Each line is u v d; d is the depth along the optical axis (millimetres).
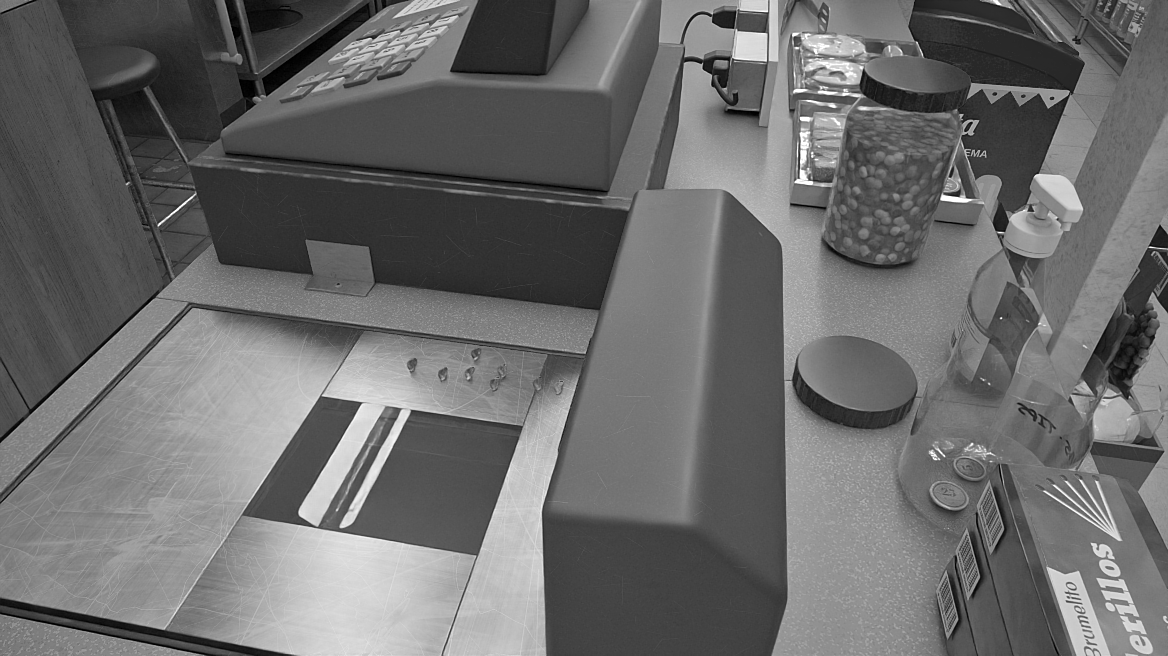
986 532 408
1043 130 1891
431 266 707
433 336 671
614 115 632
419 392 614
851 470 556
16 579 479
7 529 508
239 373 629
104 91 2048
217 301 707
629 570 334
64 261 1899
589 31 706
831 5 1444
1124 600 347
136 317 687
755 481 358
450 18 777
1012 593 373
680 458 339
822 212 844
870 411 578
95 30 2981
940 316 700
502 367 631
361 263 718
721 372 391
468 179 671
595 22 727
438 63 659
